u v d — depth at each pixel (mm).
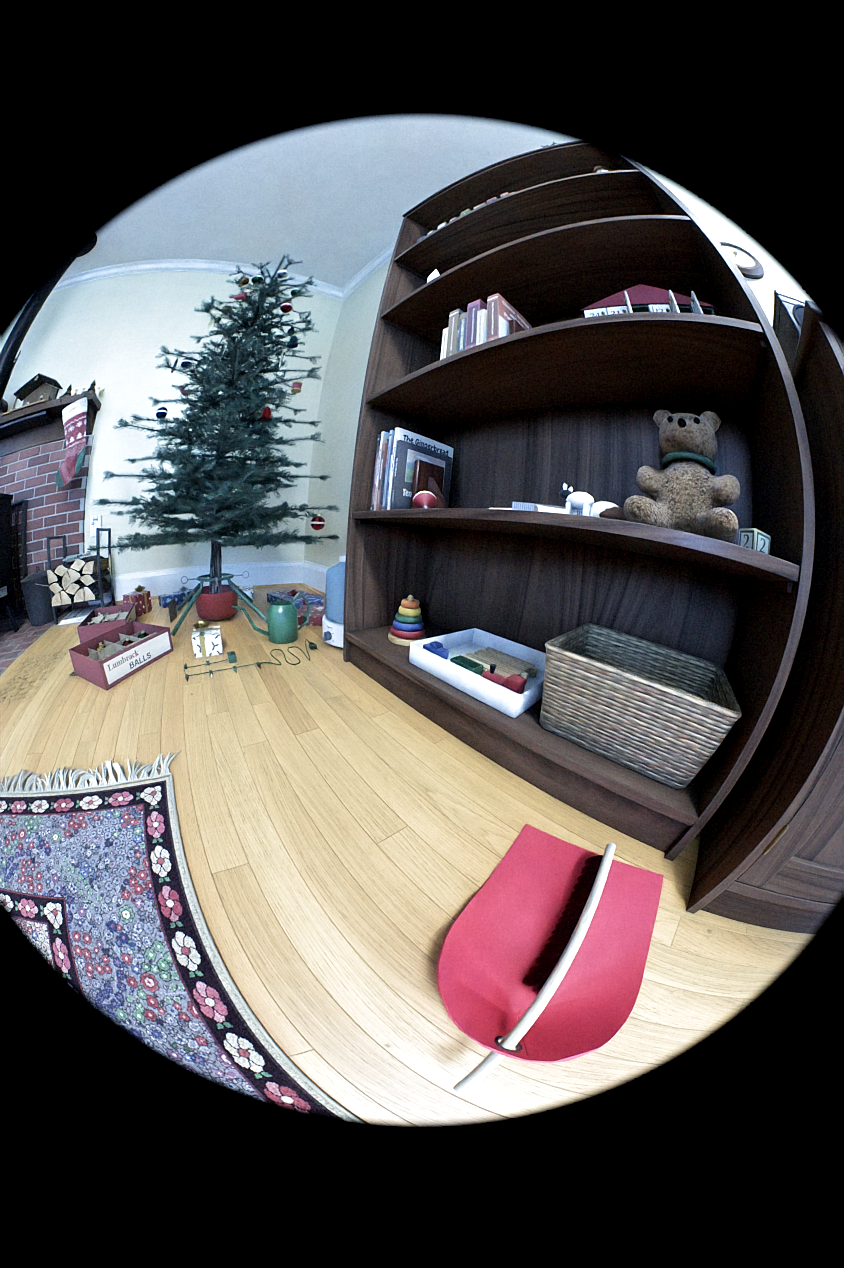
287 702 635
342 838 324
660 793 281
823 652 99
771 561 156
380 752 518
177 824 252
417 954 171
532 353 366
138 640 662
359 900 235
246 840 279
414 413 745
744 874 91
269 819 326
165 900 137
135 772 297
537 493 677
